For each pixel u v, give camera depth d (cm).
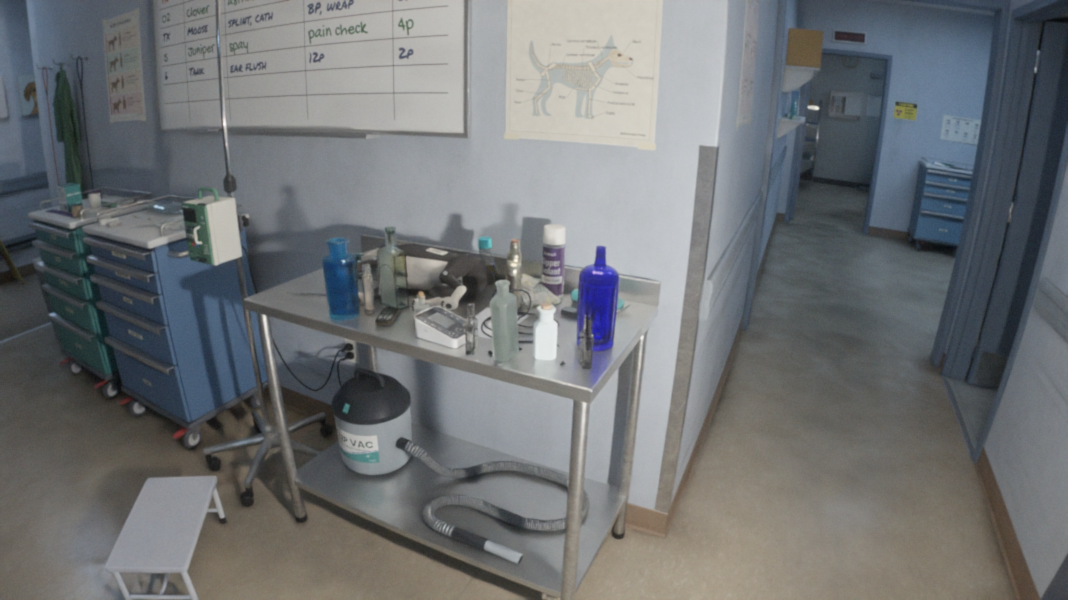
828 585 168.8
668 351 173.3
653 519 194.4
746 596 167.4
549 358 132.8
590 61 156.2
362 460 188.6
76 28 270.4
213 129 227.2
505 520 173.1
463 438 222.1
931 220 556.4
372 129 194.4
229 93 221.6
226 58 216.7
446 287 166.3
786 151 652.5
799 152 658.5
